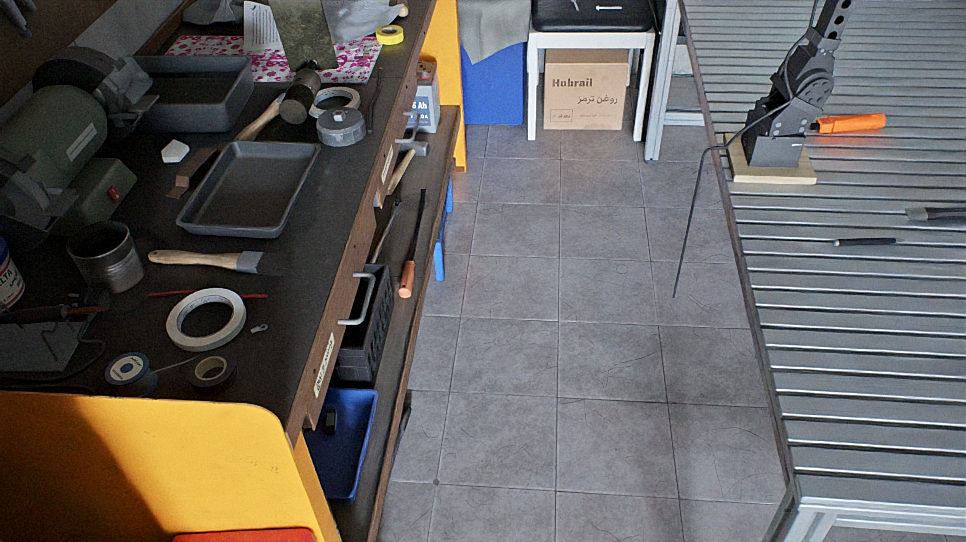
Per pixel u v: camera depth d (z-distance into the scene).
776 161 1.353
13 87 1.213
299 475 0.956
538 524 1.712
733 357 2.059
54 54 1.224
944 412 0.973
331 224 1.192
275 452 0.921
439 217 2.151
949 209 1.249
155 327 1.036
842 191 1.328
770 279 1.168
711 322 2.158
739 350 2.076
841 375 1.038
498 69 2.803
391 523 1.726
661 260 2.362
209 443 0.920
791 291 1.158
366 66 1.584
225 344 1.007
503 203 2.611
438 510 1.747
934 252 1.201
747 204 1.310
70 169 1.138
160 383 0.961
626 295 2.252
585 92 2.830
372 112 1.445
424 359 2.092
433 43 2.446
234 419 0.878
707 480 1.780
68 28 1.345
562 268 2.351
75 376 0.974
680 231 2.464
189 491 1.012
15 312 0.975
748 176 1.346
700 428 1.890
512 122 2.959
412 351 1.782
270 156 1.333
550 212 2.563
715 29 1.823
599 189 2.651
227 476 0.974
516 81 2.831
